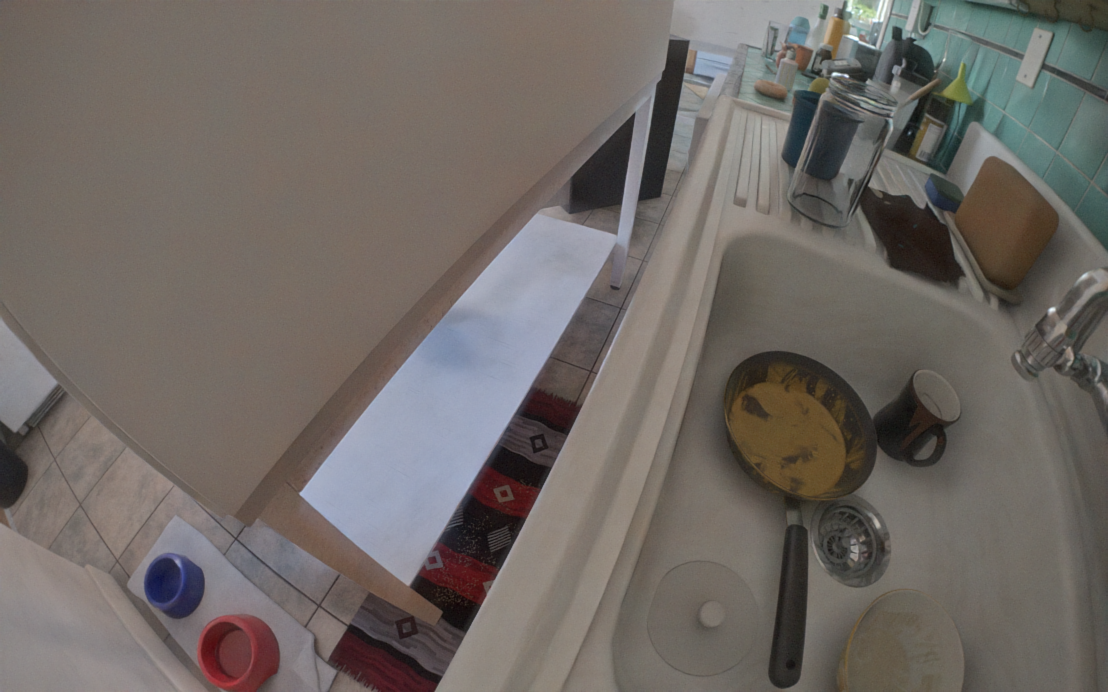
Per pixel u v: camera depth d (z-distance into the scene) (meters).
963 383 0.412
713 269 0.409
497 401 1.107
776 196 0.522
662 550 0.384
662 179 2.194
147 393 0.182
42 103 0.089
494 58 0.375
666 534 0.395
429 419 1.065
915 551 0.361
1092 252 0.260
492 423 1.063
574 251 1.536
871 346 0.479
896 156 0.683
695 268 0.393
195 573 0.902
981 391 0.382
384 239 0.338
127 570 0.897
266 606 0.905
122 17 0.103
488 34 0.350
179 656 0.773
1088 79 0.247
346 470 0.961
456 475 0.967
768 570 0.369
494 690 0.167
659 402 0.292
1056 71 0.312
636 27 0.745
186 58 0.141
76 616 0.549
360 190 0.292
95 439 1.180
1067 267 0.305
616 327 1.613
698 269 0.392
